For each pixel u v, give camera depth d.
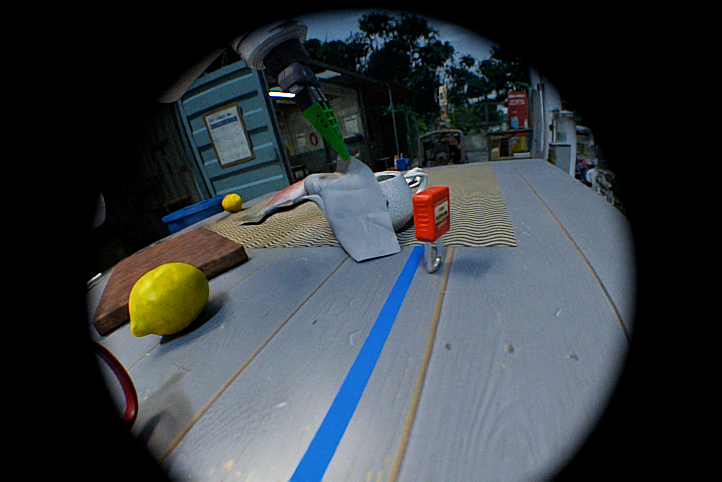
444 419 0.124
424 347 0.171
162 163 3.220
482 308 0.193
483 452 0.105
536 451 0.098
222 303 0.289
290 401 0.153
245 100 2.563
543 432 0.105
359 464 0.113
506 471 0.095
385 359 0.168
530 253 0.250
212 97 2.484
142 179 3.586
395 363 0.164
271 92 5.371
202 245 0.447
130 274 0.400
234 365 0.191
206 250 0.407
